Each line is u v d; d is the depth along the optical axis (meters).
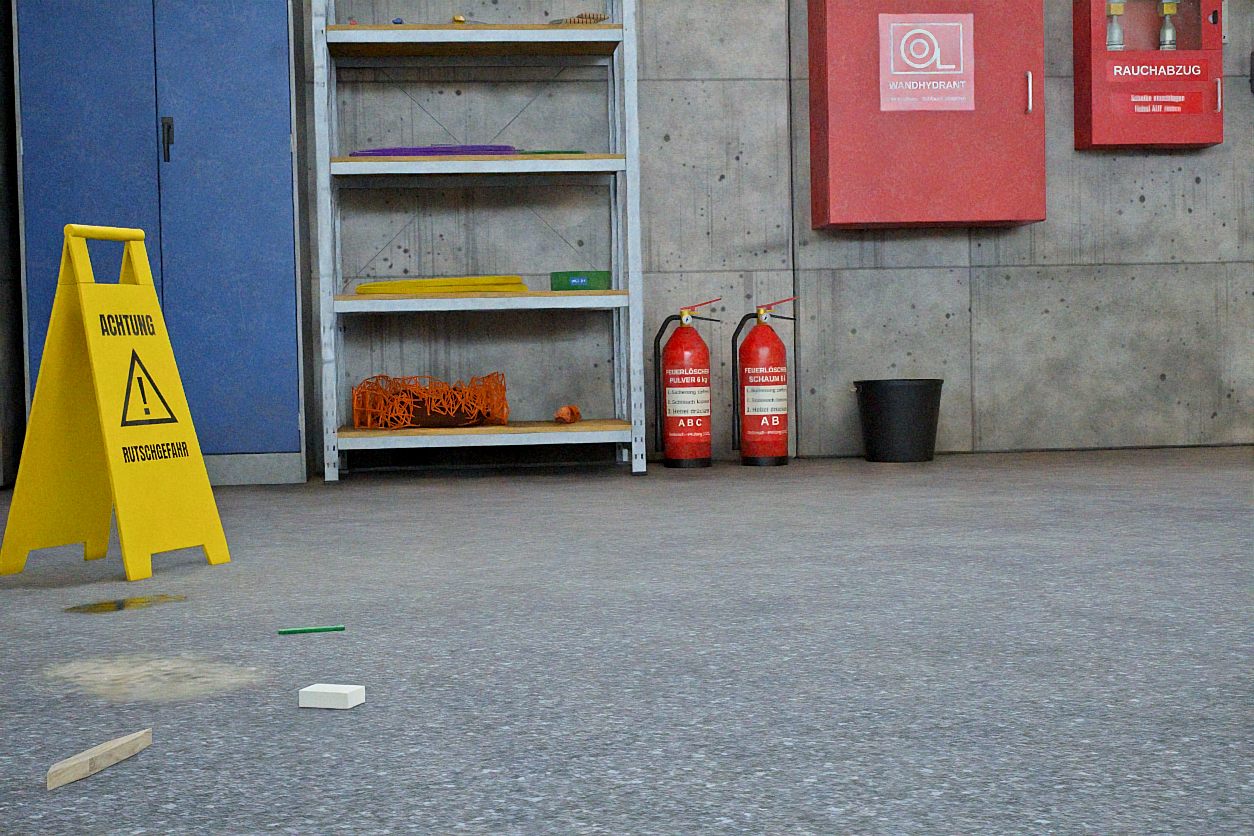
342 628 2.457
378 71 5.668
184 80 5.194
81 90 5.165
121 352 3.171
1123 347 5.948
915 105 5.574
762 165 5.803
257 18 5.208
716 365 5.811
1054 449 5.941
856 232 5.842
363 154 5.229
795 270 5.837
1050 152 5.899
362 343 5.693
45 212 5.167
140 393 3.189
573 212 5.746
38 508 3.218
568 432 5.260
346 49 5.484
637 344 5.260
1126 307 5.944
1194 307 5.968
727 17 5.774
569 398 5.766
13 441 5.316
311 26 5.642
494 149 5.270
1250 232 5.978
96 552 3.394
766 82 5.795
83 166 5.173
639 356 5.785
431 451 5.727
